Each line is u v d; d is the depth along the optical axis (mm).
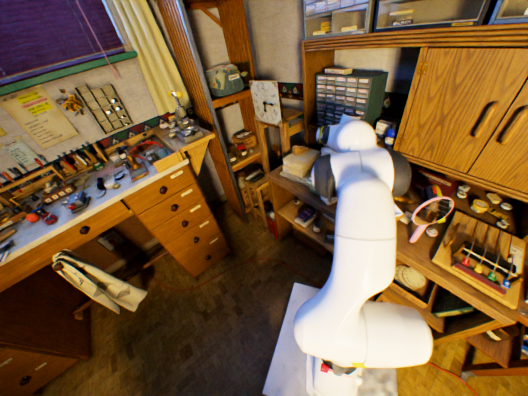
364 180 300
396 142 714
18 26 629
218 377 875
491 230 554
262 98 961
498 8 348
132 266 1506
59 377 919
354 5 576
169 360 957
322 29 789
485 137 479
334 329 281
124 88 1023
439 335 633
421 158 664
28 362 731
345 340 275
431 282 757
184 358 959
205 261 1267
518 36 337
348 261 294
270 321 1062
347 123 422
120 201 745
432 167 647
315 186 416
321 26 784
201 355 963
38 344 767
